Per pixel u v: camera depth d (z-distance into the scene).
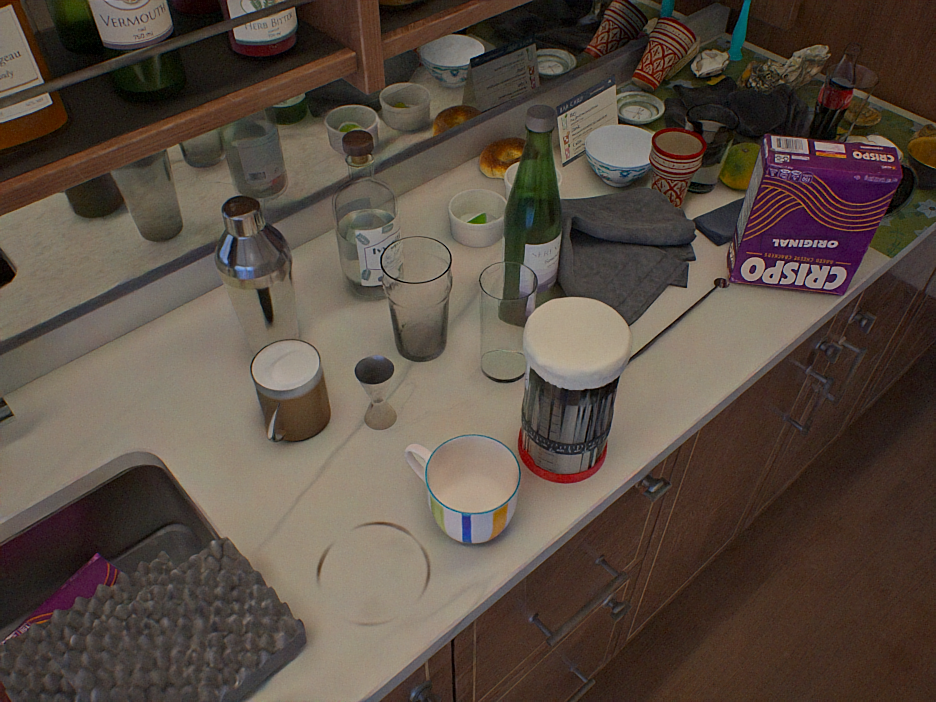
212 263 1.120
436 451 0.865
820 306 1.131
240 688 0.747
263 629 0.774
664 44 1.458
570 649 1.316
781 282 1.139
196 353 1.066
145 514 1.045
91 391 1.022
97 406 1.006
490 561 0.865
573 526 0.900
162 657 0.738
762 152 1.039
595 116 1.365
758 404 1.242
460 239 1.210
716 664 1.716
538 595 1.027
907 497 1.997
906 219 1.262
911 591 1.830
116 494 0.989
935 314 1.915
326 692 0.771
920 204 1.287
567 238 1.096
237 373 1.043
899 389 2.233
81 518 0.972
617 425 0.988
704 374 1.045
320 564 0.861
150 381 1.033
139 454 0.968
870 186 0.995
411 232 1.237
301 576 0.852
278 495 0.919
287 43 0.901
